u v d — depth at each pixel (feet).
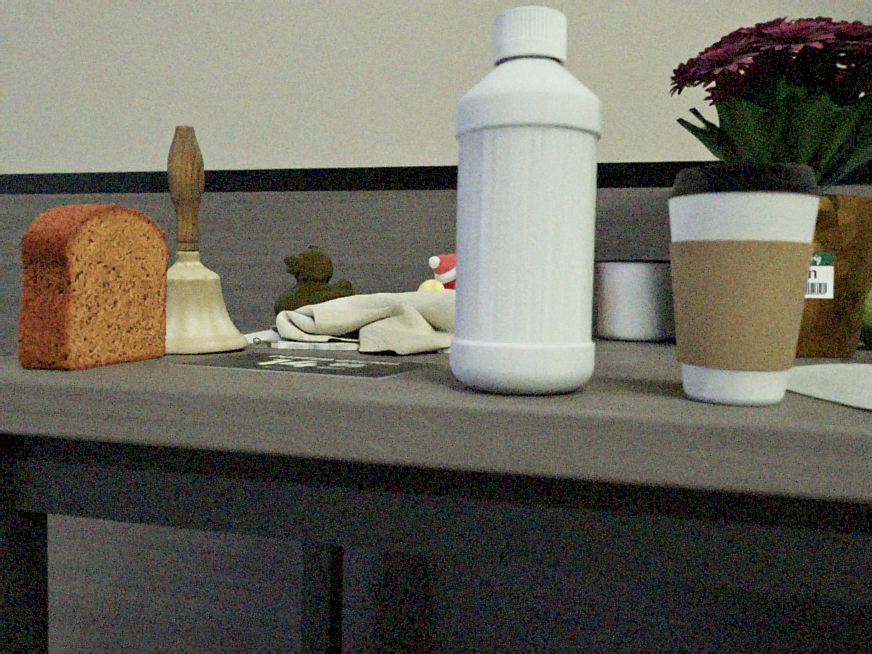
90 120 3.564
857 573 1.071
